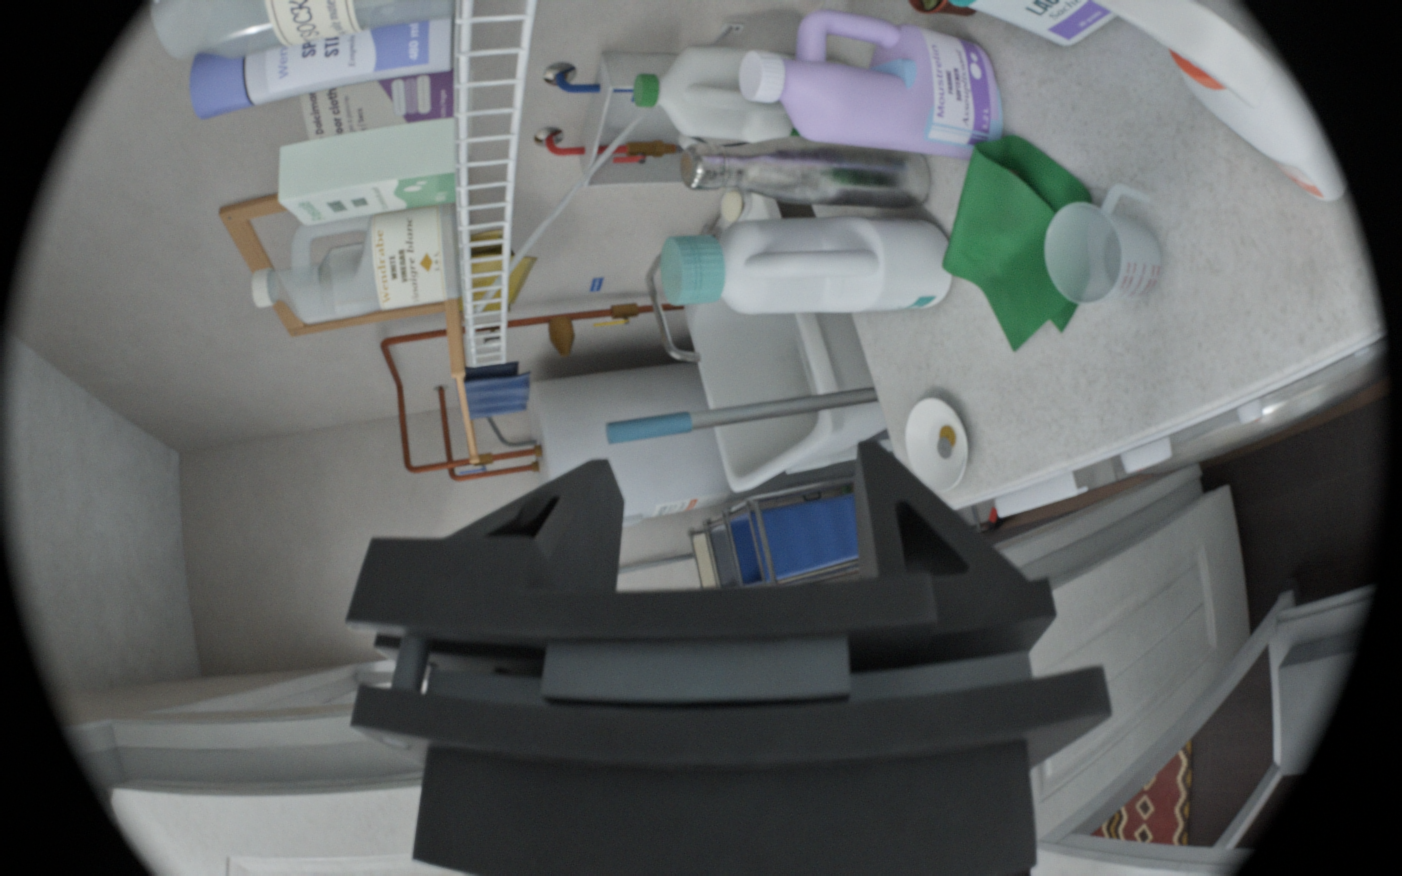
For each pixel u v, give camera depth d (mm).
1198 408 351
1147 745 759
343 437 2067
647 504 1893
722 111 680
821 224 601
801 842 61
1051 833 527
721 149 528
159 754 462
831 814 63
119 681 1075
